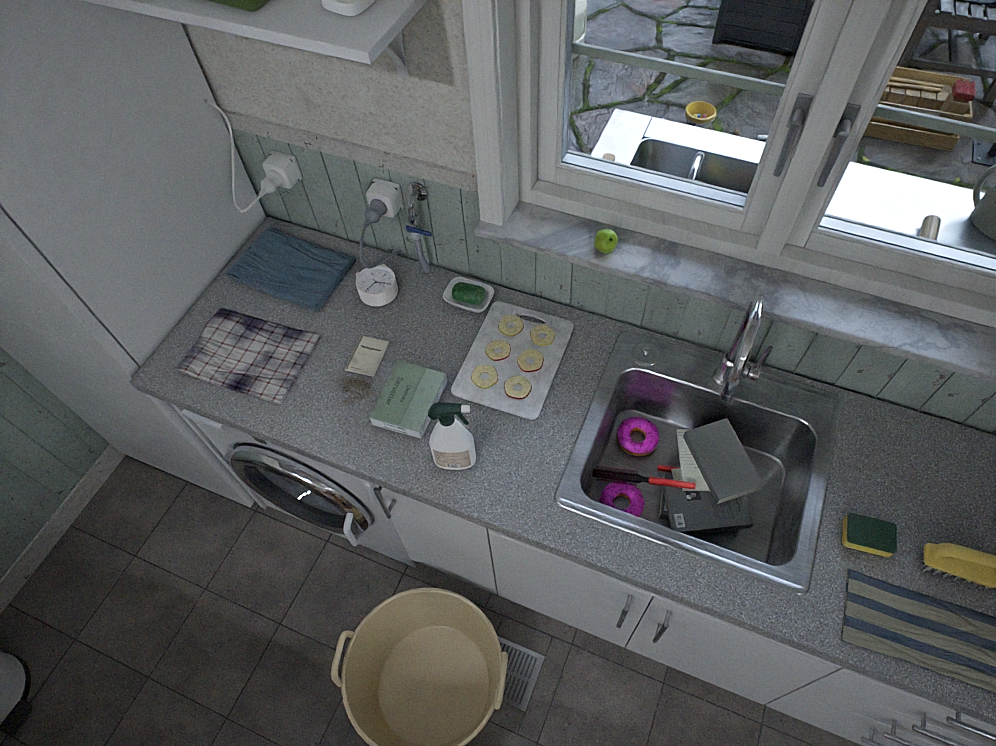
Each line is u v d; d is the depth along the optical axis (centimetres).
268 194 188.9
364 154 159.0
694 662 181.7
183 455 212.7
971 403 147.6
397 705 205.2
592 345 167.0
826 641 127.8
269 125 164.0
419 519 175.4
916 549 136.9
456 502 145.4
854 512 141.6
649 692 205.5
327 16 110.7
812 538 138.4
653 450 167.9
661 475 165.8
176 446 206.6
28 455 216.4
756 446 167.5
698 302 156.1
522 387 159.2
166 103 150.5
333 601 223.3
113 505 244.3
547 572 168.5
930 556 132.4
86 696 209.2
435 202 164.3
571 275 166.2
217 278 182.8
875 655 126.1
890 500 142.8
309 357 167.5
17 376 204.1
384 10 111.2
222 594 225.6
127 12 134.7
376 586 225.7
